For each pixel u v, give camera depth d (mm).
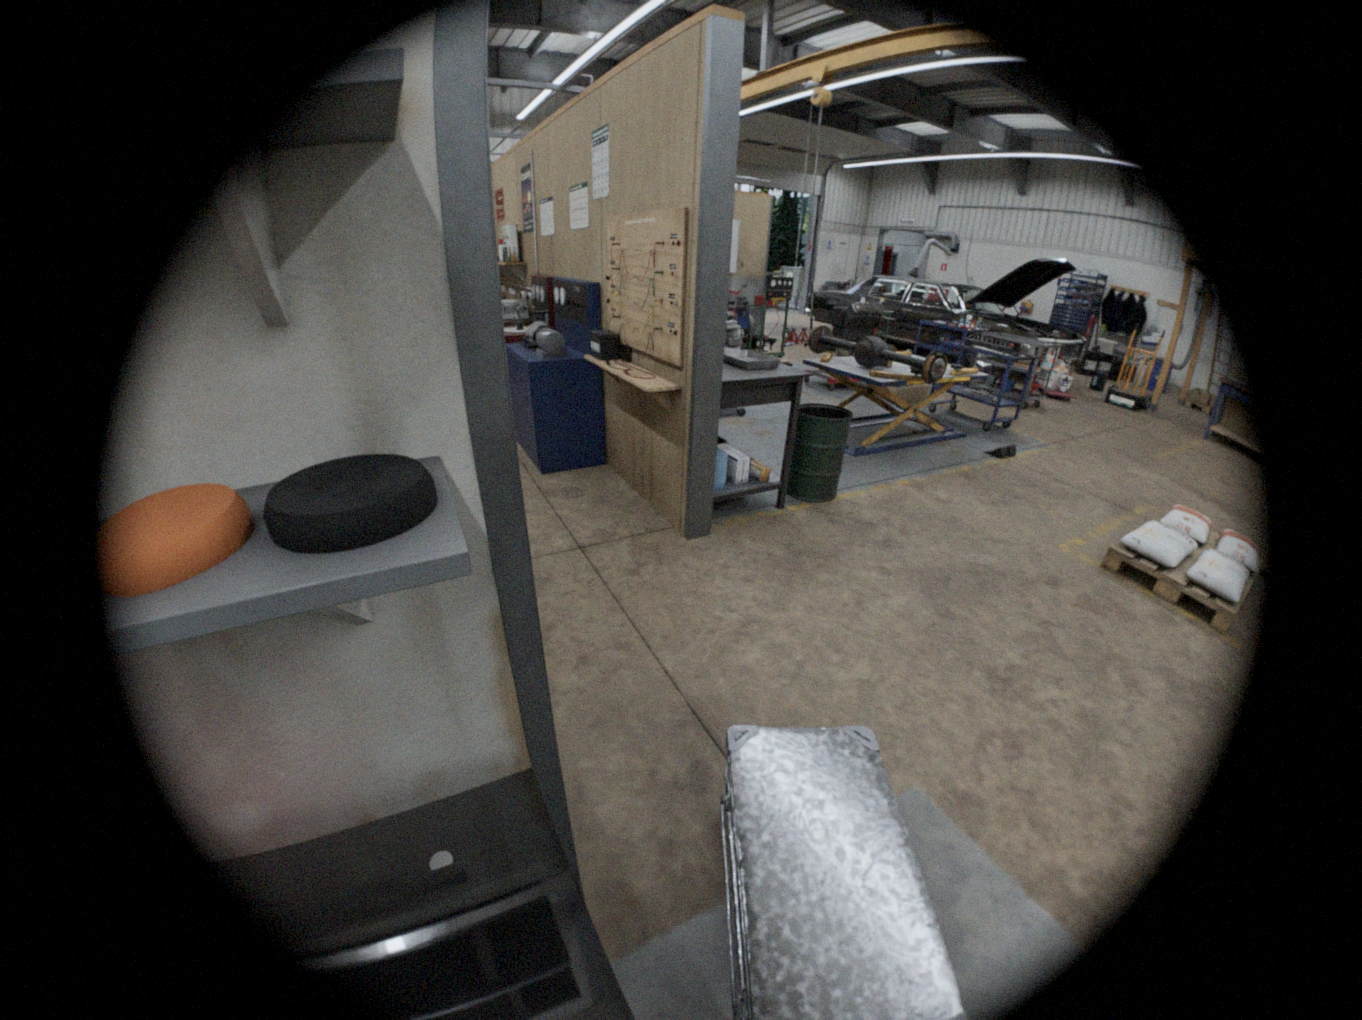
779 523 3201
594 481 3669
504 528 607
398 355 472
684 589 2536
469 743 737
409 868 512
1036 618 2411
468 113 402
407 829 564
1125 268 9290
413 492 392
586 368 3541
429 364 490
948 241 12819
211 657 501
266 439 445
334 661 578
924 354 9774
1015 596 2576
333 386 456
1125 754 1673
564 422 3645
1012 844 1405
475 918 461
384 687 627
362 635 582
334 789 657
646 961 1141
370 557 354
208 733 532
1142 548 2671
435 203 428
